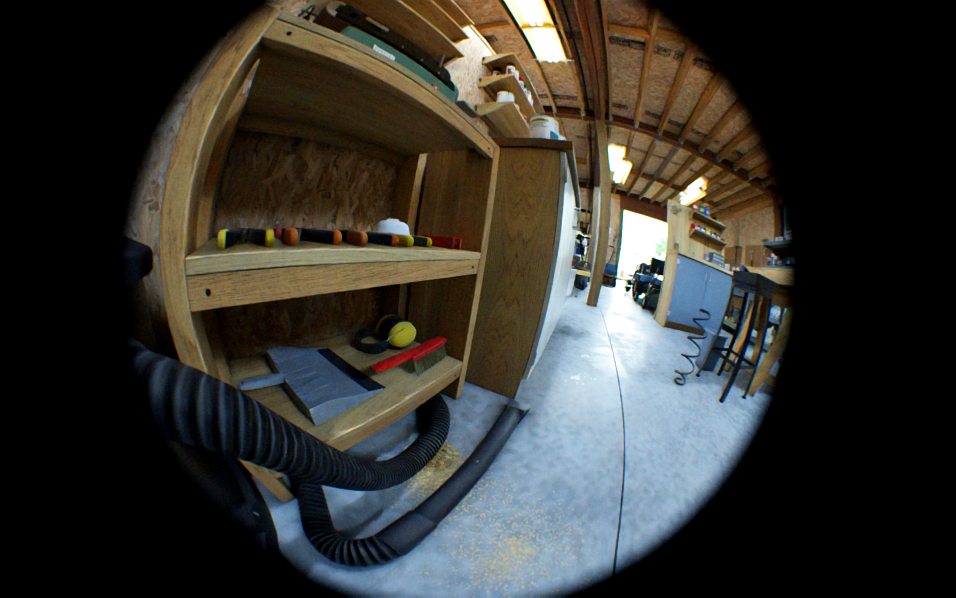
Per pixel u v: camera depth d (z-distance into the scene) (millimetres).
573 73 1280
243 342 355
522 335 687
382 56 186
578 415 590
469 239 619
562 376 872
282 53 86
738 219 1179
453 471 378
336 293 641
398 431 495
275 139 324
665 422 386
